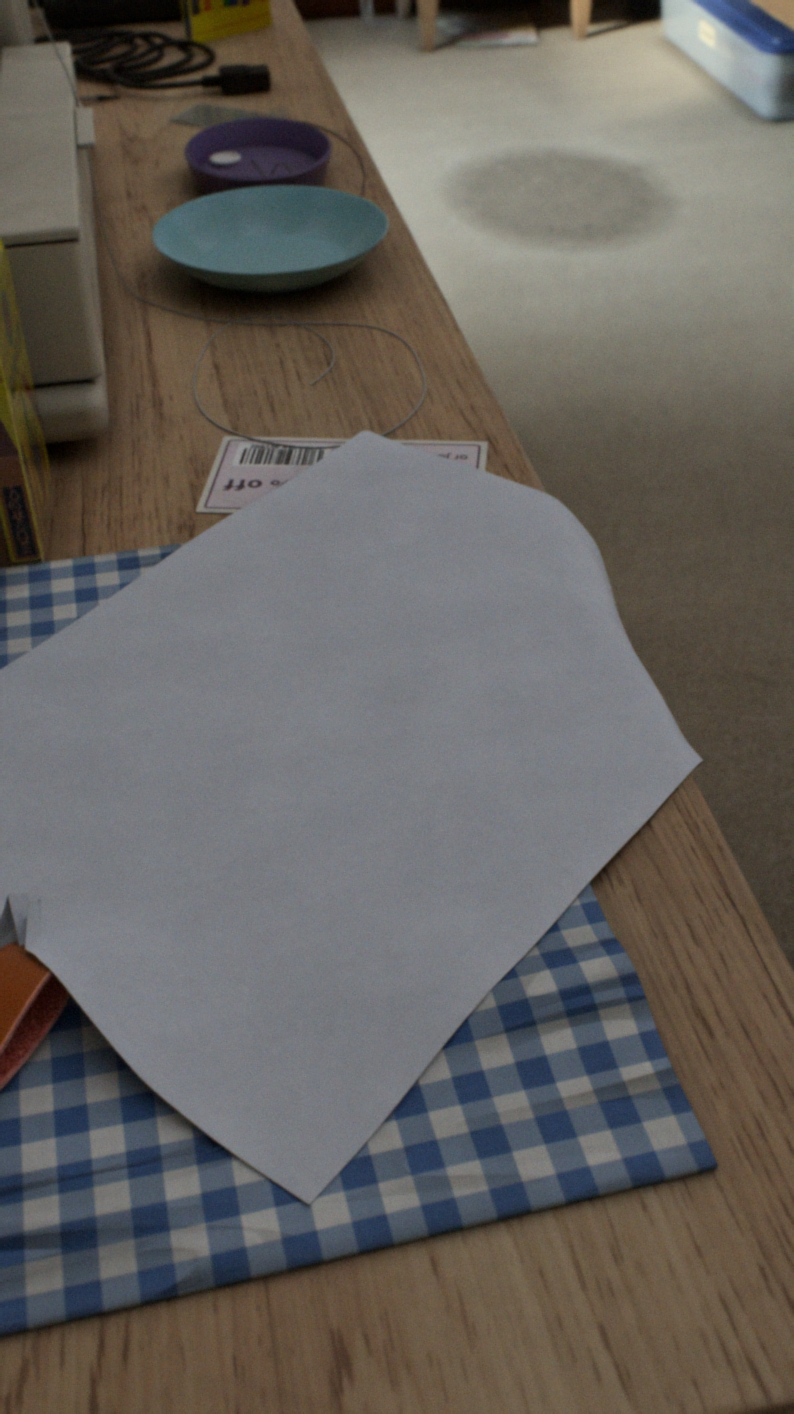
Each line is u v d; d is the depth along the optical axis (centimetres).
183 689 48.6
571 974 38.0
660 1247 32.9
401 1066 36.3
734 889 41.2
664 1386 30.5
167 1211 33.6
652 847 42.6
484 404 63.7
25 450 53.2
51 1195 34.1
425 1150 34.7
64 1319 31.8
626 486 202.9
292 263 75.1
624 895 41.2
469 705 47.3
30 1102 36.2
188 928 40.3
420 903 40.8
